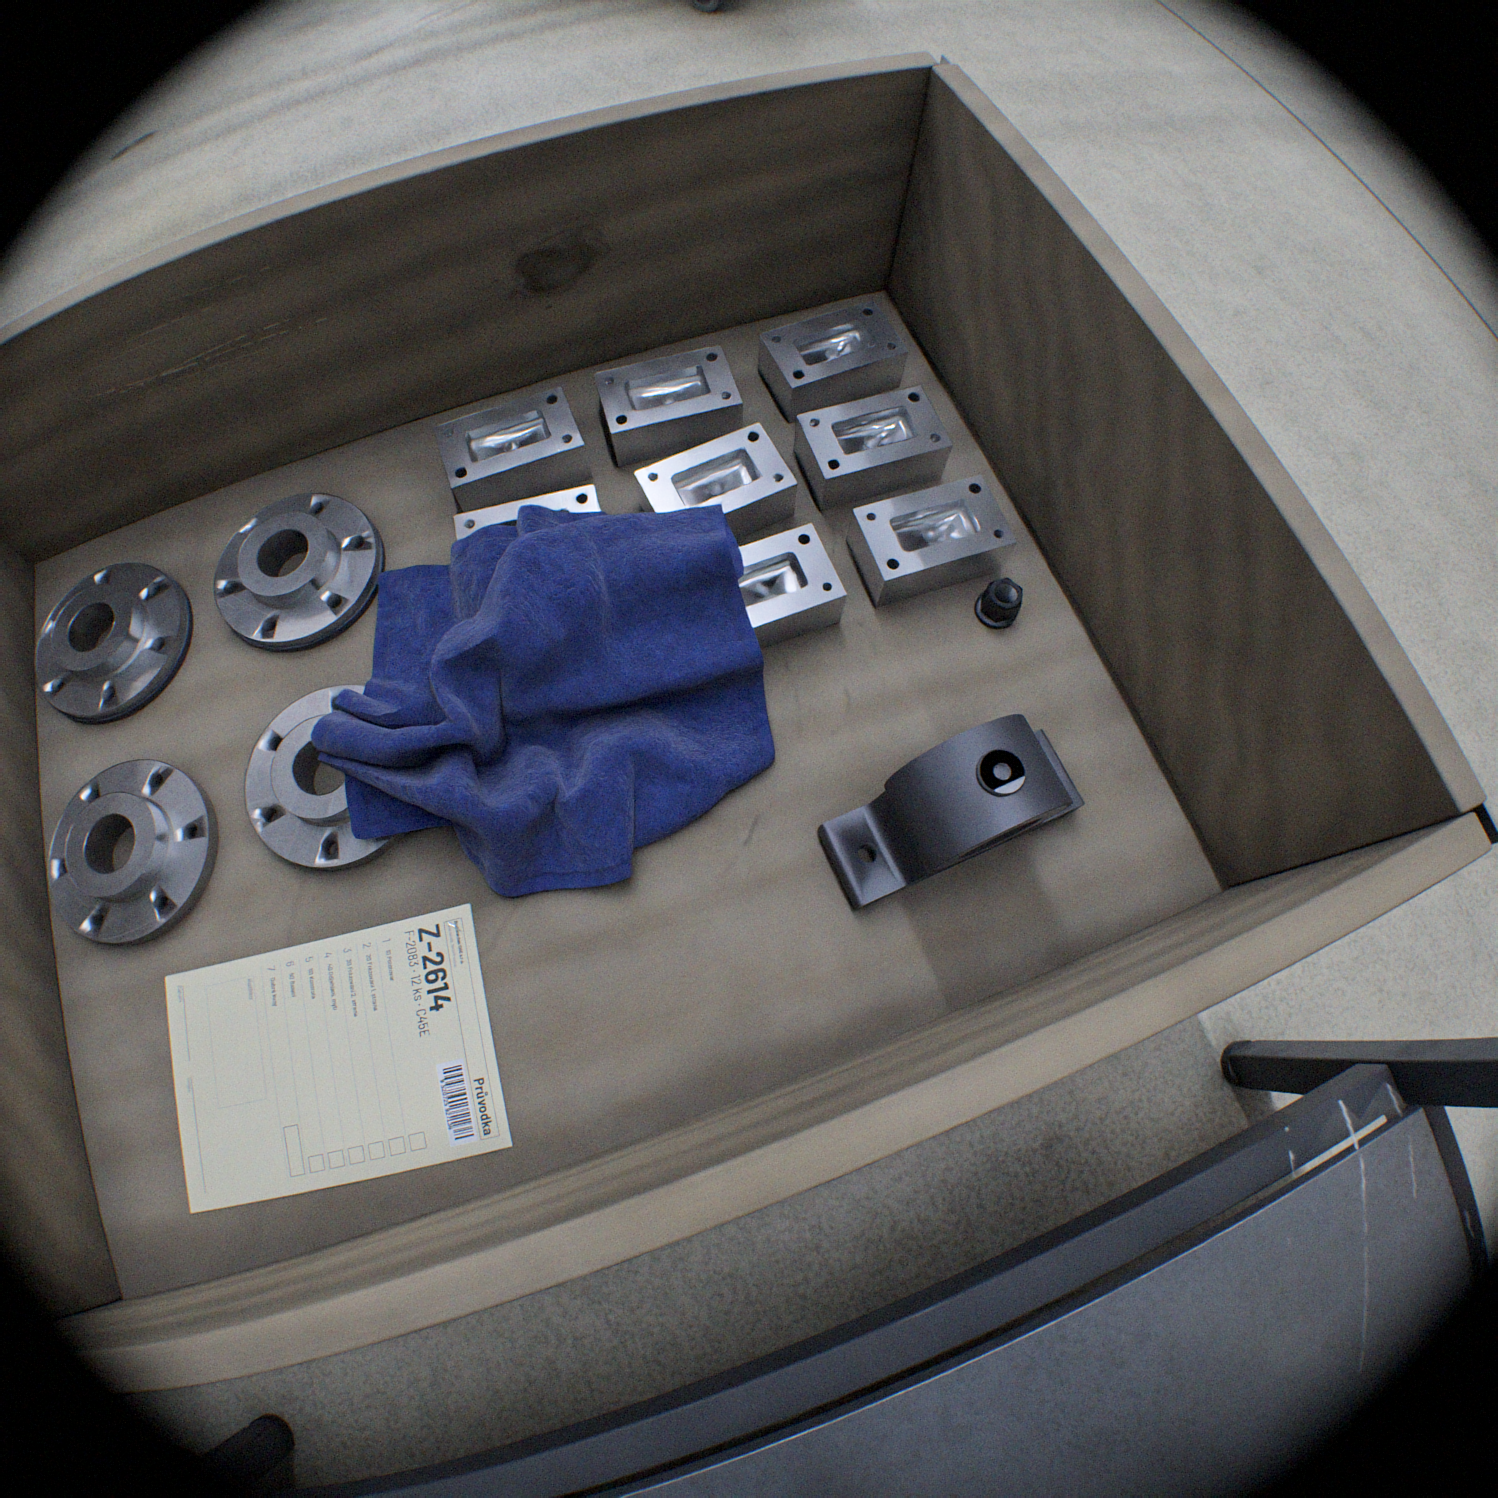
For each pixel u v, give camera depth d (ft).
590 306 1.876
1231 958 0.963
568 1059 1.514
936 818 1.369
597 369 2.054
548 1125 1.475
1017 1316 1.251
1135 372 1.383
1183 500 1.390
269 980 1.546
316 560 1.749
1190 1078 1.948
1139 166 3.093
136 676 1.712
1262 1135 1.355
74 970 1.542
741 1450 1.158
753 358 2.070
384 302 1.652
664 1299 1.780
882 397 1.878
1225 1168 1.325
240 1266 1.372
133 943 1.558
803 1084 1.330
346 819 1.614
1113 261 1.354
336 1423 1.658
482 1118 1.473
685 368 1.900
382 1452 1.641
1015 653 1.802
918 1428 1.156
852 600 1.840
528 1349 1.736
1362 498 2.543
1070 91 3.272
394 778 1.506
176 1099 1.464
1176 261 2.894
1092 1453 1.136
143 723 1.724
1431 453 2.627
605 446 1.972
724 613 1.659
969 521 1.802
